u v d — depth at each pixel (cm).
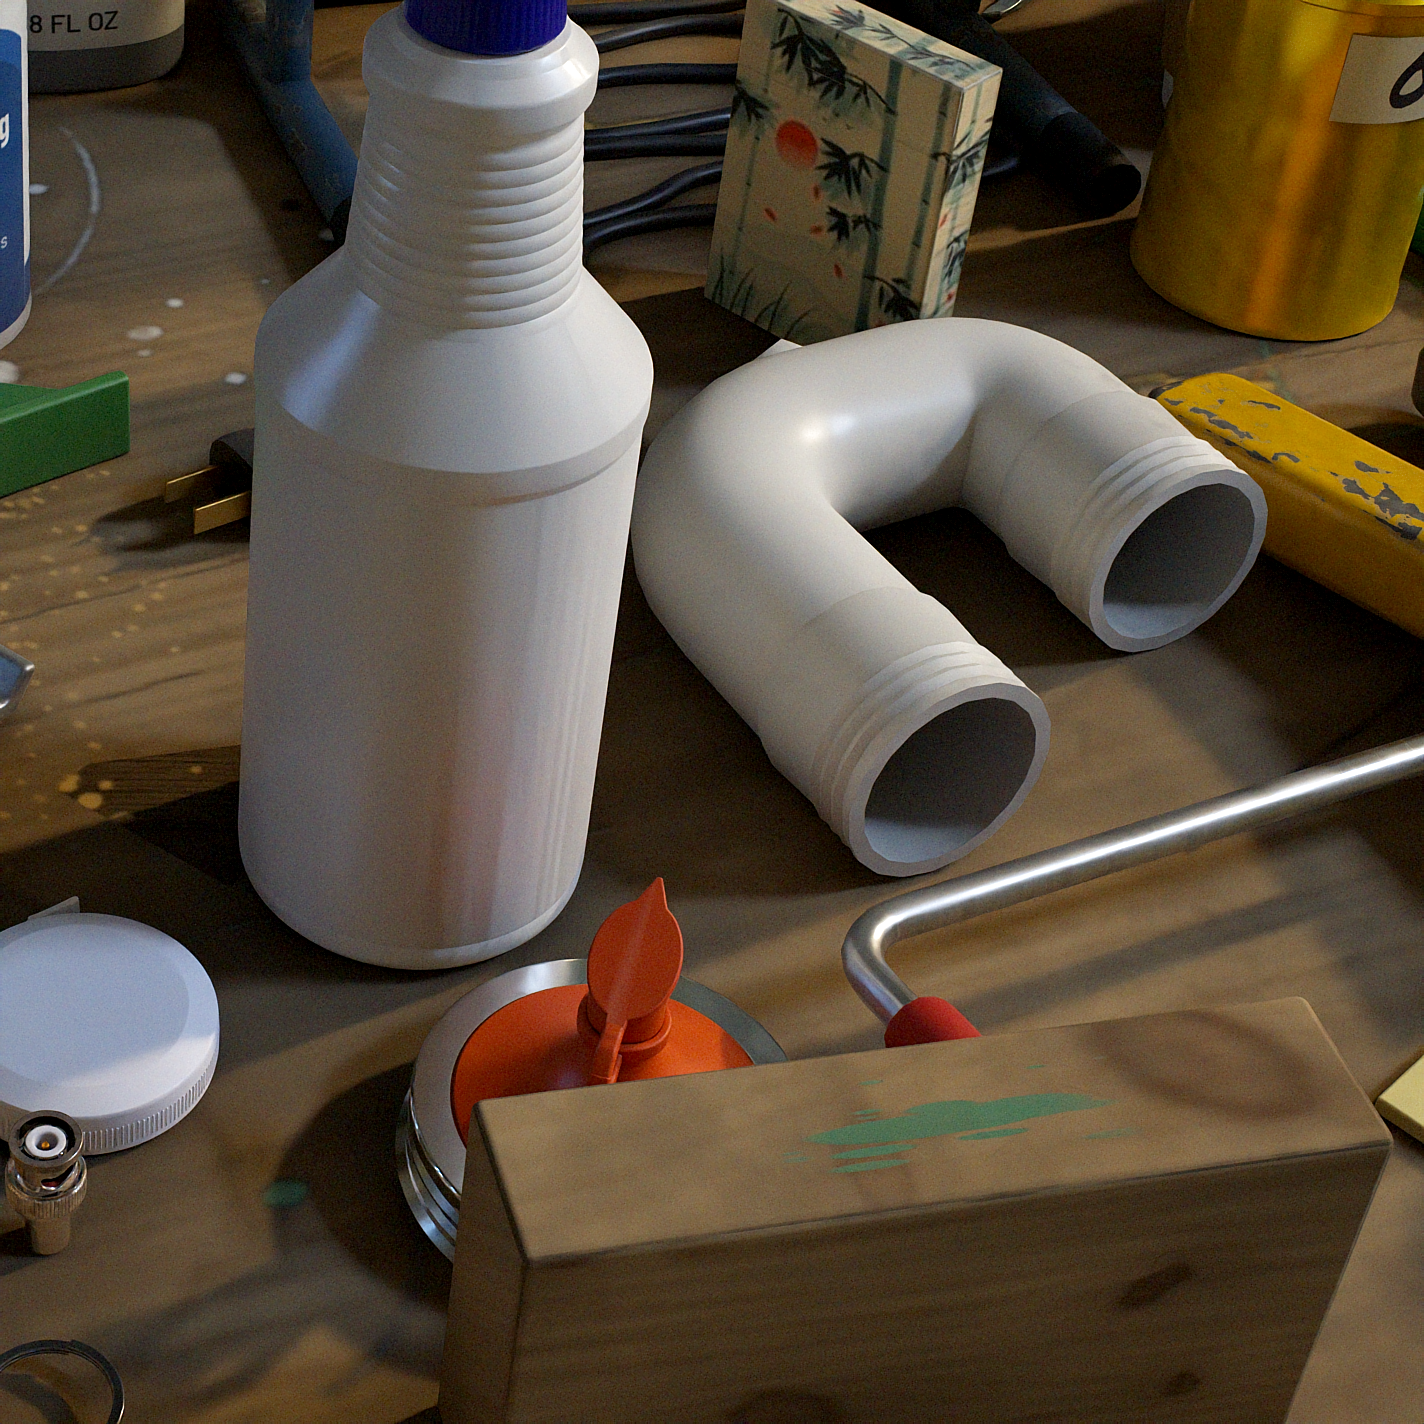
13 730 62.5
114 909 58.4
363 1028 56.1
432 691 52.8
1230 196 75.9
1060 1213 44.6
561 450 50.2
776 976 57.8
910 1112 45.2
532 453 50.0
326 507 51.3
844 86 71.2
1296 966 58.8
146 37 84.3
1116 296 78.8
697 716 64.0
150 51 84.7
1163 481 63.8
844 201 72.7
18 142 71.5
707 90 86.8
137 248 78.2
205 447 71.1
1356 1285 52.4
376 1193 53.0
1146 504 63.6
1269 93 73.8
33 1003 54.4
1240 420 69.3
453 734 53.4
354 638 52.5
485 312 49.8
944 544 69.5
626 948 51.1
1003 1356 46.5
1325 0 71.8
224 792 61.3
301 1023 56.2
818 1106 45.2
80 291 76.3
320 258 78.2
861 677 58.6
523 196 48.8
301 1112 54.4
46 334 74.6
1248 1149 45.0
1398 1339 51.5
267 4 81.8
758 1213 43.5
